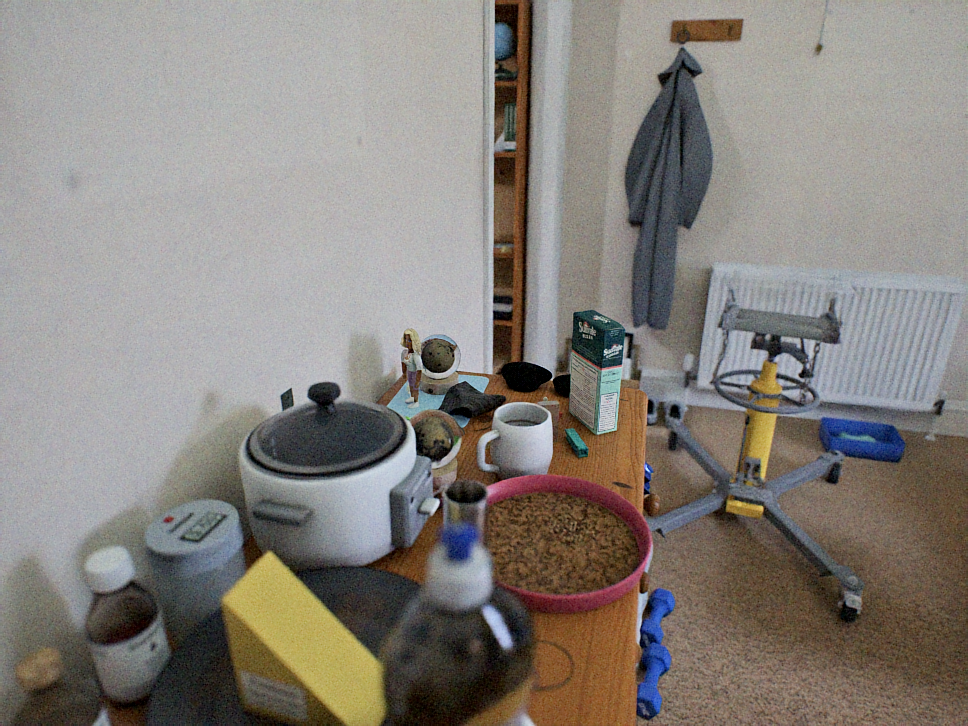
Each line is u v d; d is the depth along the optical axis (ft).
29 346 1.716
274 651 1.561
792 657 5.836
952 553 7.181
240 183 2.482
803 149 8.915
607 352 3.102
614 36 9.036
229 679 1.775
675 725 5.199
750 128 8.997
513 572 2.294
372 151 3.533
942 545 7.309
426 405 3.565
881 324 9.073
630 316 10.459
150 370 2.139
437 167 4.529
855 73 8.432
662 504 8.032
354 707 1.619
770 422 7.251
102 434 1.977
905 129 8.509
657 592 6.293
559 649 2.002
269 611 1.612
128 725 1.755
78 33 1.756
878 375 9.328
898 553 7.178
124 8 1.890
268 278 2.725
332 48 3.022
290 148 2.779
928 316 8.870
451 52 4.555
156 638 1.791
